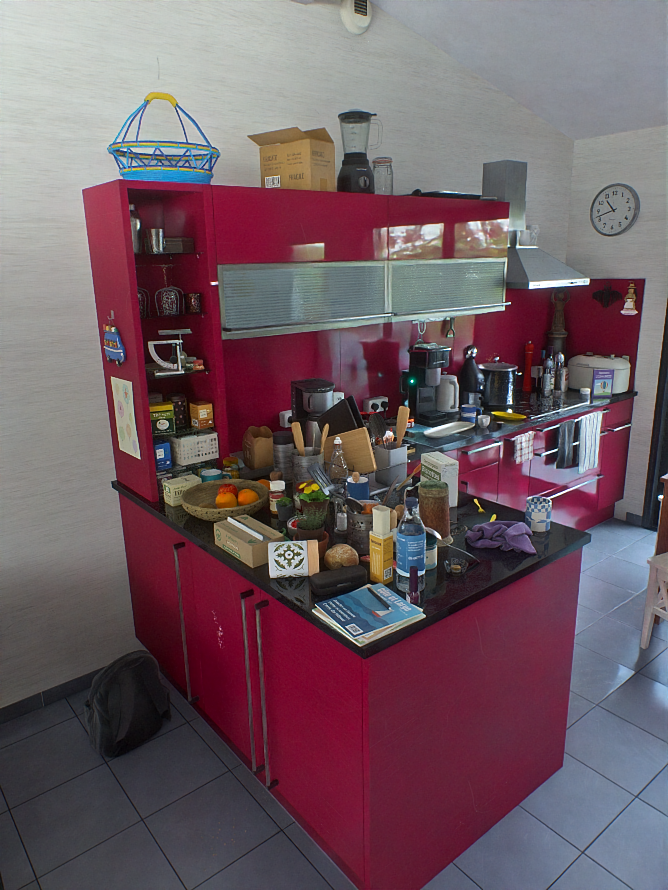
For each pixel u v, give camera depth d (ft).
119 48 7.856
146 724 8.139
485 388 12.536
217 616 7.120
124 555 9.226
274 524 7.273
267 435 9.449
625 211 13.262
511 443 11.390
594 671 9.379
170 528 7.709
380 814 5.540
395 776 5.568
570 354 14.899
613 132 13.162
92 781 7.588
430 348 11.085
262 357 10.002
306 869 6.430
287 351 10.274
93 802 7.291
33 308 7.829
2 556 8.176
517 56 10.851
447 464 7.482
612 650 9.866
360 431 8.000
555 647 6.931
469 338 13.000
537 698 6.905
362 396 11.481
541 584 6.480
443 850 6.311
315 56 9.563
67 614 8.867
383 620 5.183
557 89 11.757
